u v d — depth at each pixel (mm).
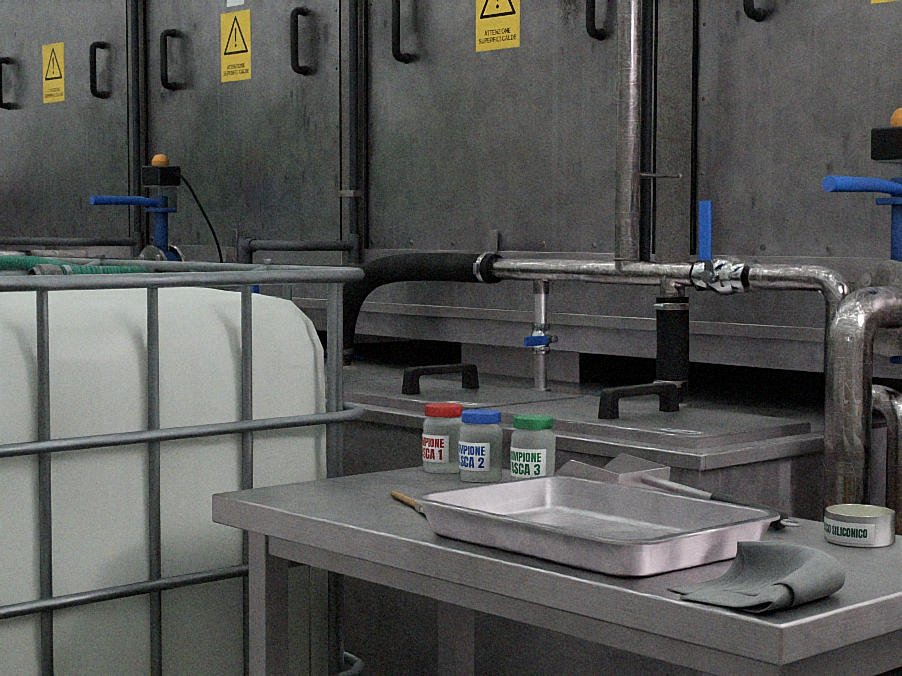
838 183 2502
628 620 1585
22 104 5332
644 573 1630
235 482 2342
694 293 3195
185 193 4601
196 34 4518
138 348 2231
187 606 2295
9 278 2050
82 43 5009
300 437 2431
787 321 3028
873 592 1576
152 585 2219
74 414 2159
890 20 2832
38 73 5237
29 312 2151
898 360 2656
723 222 3133
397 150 3874
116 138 4880
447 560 1788
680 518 1864
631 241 3109
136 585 2203
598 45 3361
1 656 2103
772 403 3176
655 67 3237
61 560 2155
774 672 1502
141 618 2244
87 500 2178
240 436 2345
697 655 1578
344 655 2581
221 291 2482
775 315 3048
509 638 2811
